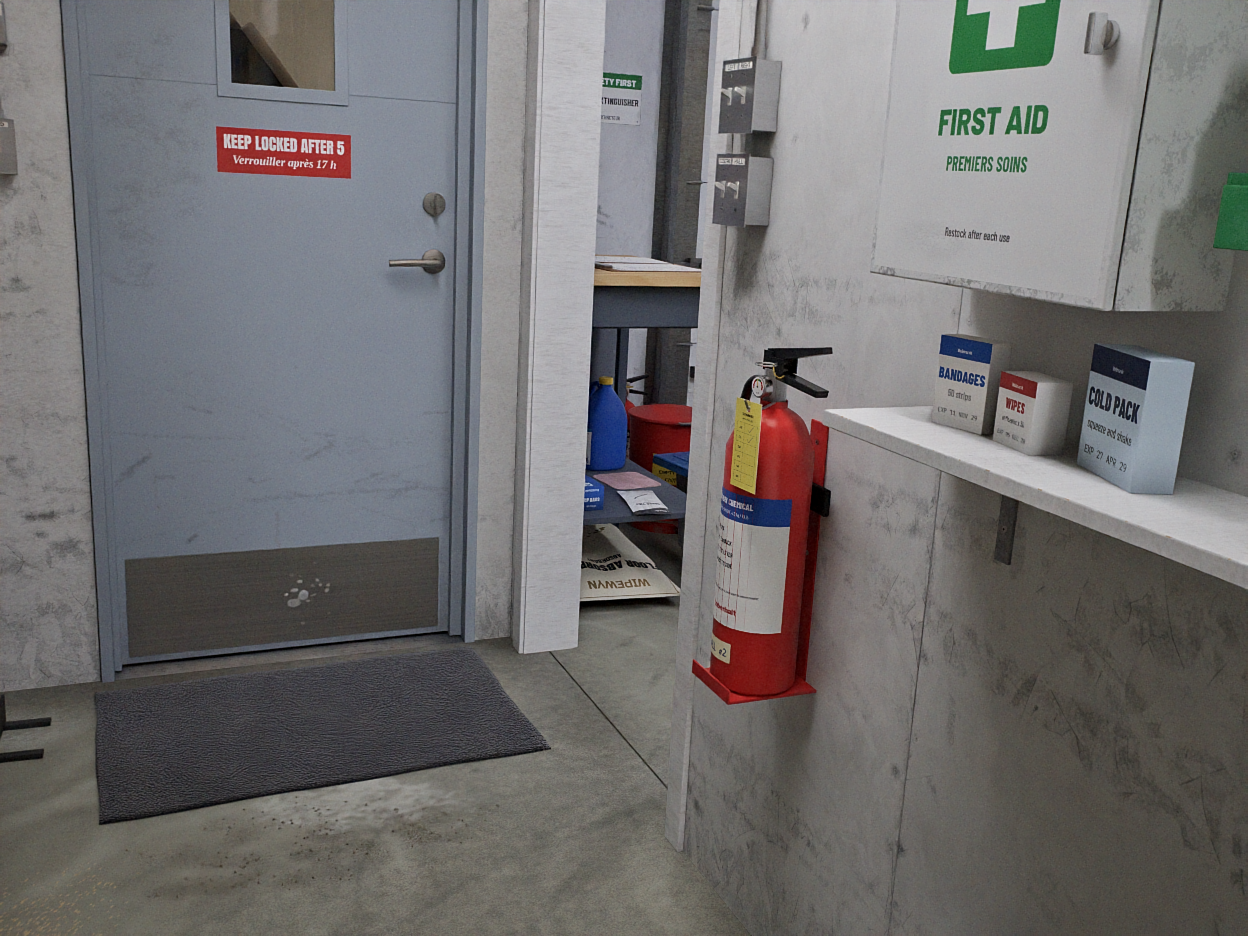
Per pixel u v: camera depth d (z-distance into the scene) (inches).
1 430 103.34
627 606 137.62
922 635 60.43
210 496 113.52
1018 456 47.04
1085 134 41.28
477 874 84.15
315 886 81.87
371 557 121.11
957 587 57.57
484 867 85.03
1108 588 48.72
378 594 122.35
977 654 56.44
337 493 118.22
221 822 89.09
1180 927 46.24
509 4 111.39
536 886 83.11
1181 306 42.21
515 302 118.45
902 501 61.37
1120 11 39.68
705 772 84.34
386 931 77.49
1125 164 39.78
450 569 123.82
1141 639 47.27
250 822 89.27
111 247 105.17
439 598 125.12
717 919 80.52
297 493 116.67
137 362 108.21
